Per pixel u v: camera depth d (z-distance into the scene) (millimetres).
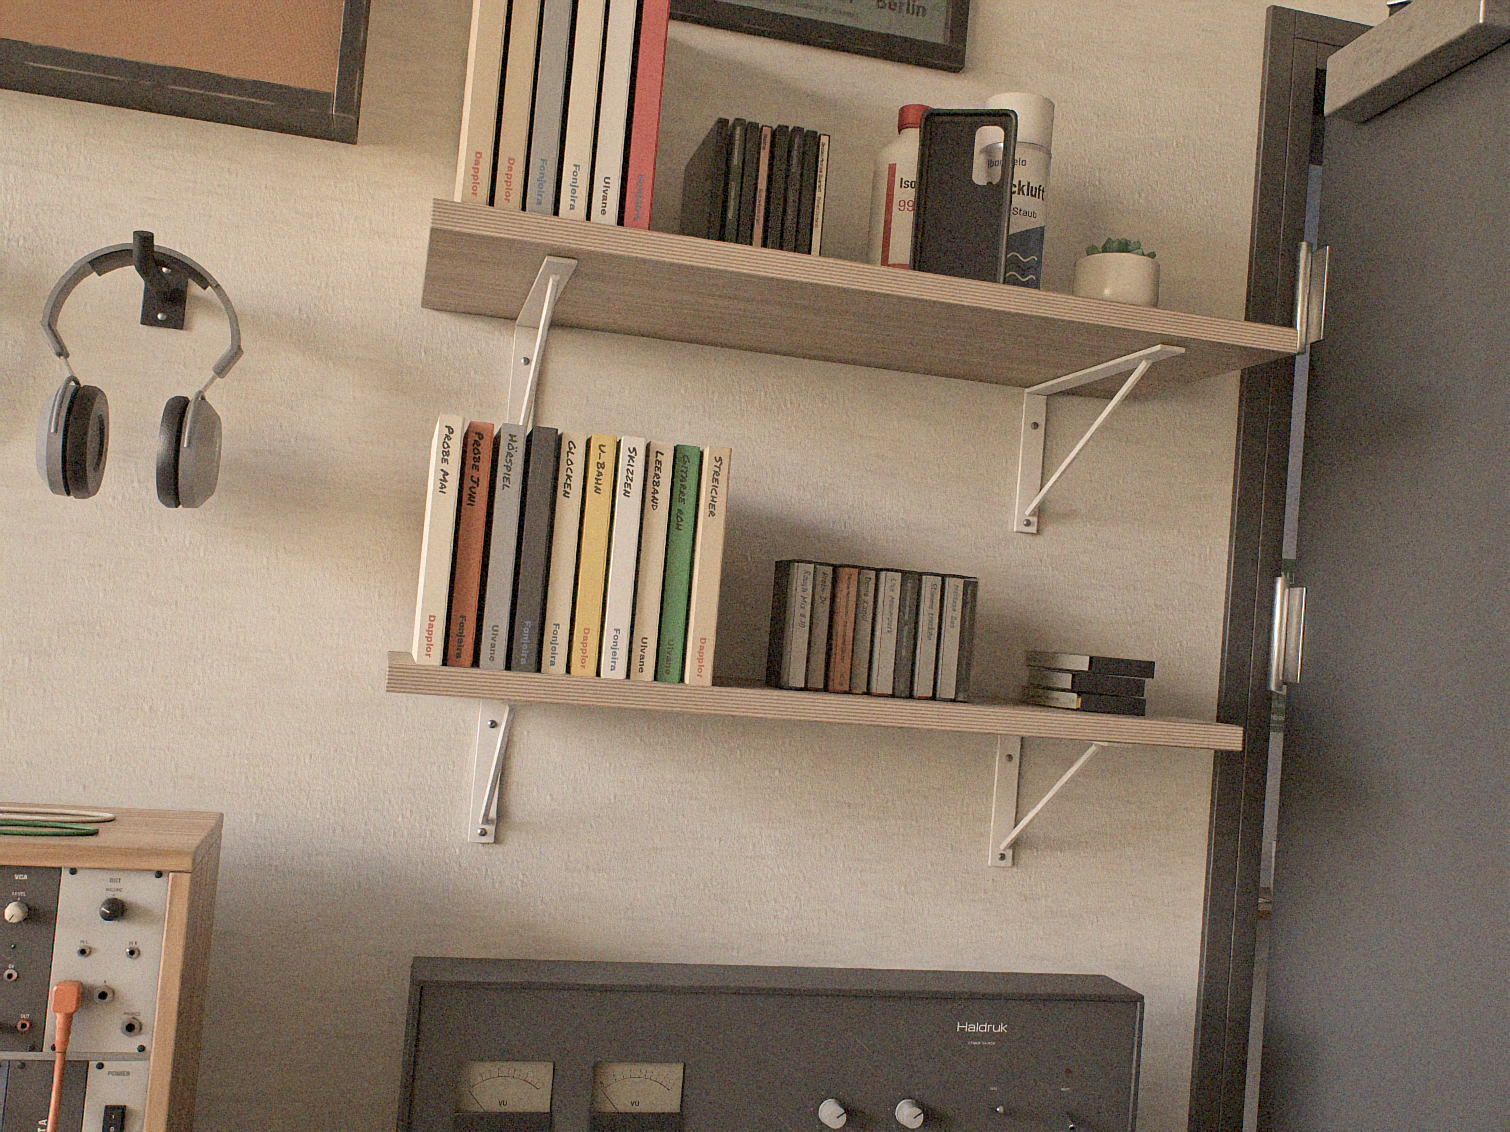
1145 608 1514
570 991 1192
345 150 1325
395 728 1325
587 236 1076
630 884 1375
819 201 1200
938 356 1359
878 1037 1256
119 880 1017
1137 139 1524
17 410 1252
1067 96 1505
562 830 1360
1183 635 1525
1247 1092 3436
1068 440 1497
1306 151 1560
